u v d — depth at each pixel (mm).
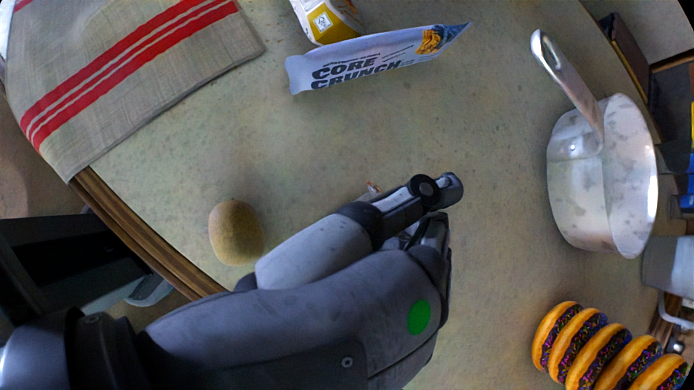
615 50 311
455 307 232
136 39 181
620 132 245
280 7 207
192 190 194
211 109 197
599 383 151
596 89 286
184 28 189
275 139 206
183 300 868
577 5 291
